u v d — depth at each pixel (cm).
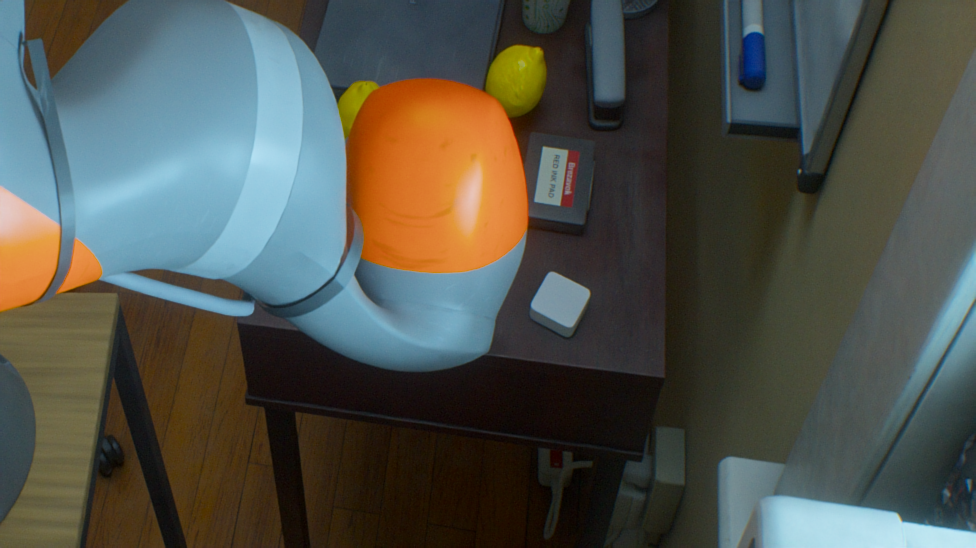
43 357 127.3
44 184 55.8
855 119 88.4
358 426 210.0
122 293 232.6
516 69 129.3
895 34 80.8
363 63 140.0
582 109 134.8
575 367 118.2
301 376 131.4
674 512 149.9
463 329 75.9
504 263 75.8
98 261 59.9
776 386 104.6
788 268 104.4
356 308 71.5
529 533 195.3
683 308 159.7
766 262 113.1
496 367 121.5
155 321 228.0
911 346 68.1
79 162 57.0
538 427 127.5
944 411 69.3
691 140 166.7
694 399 144.7
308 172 64.8
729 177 135.8
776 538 55.2
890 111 80.4
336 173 66.4
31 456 120.4
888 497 76.7
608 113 131.6
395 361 76.1
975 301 62.8
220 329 224.9
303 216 65.8
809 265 97.5
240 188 62.7
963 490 69.2
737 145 132.9
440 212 72.8
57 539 116.0
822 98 94.2
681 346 158.3
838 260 89.4
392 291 76.0
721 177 140.8
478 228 73.3
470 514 198.5
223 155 61.4
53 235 56.6
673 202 178.6
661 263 122.8
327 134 65.5
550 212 125.9
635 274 122.6
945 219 63.8
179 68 60.7
